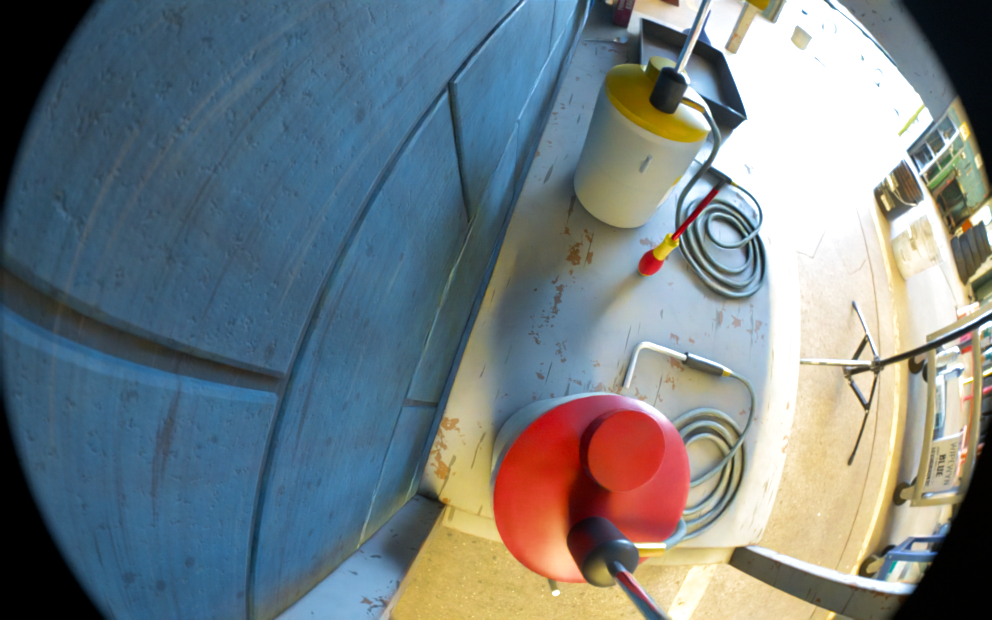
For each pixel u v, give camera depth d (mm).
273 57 60
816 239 768
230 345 85
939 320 660
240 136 64
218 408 81
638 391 420
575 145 550
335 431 180
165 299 55
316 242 121
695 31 193
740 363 429
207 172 58
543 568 171
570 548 164
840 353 642
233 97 55
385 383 251
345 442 197
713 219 509
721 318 452
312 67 78
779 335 442
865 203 870
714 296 463
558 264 476
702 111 275
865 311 686
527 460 195
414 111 158
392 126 144
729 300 461
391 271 206
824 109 1129
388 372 252
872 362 459
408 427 361
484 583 508
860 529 411
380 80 117
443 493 380
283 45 61
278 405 124
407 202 196
